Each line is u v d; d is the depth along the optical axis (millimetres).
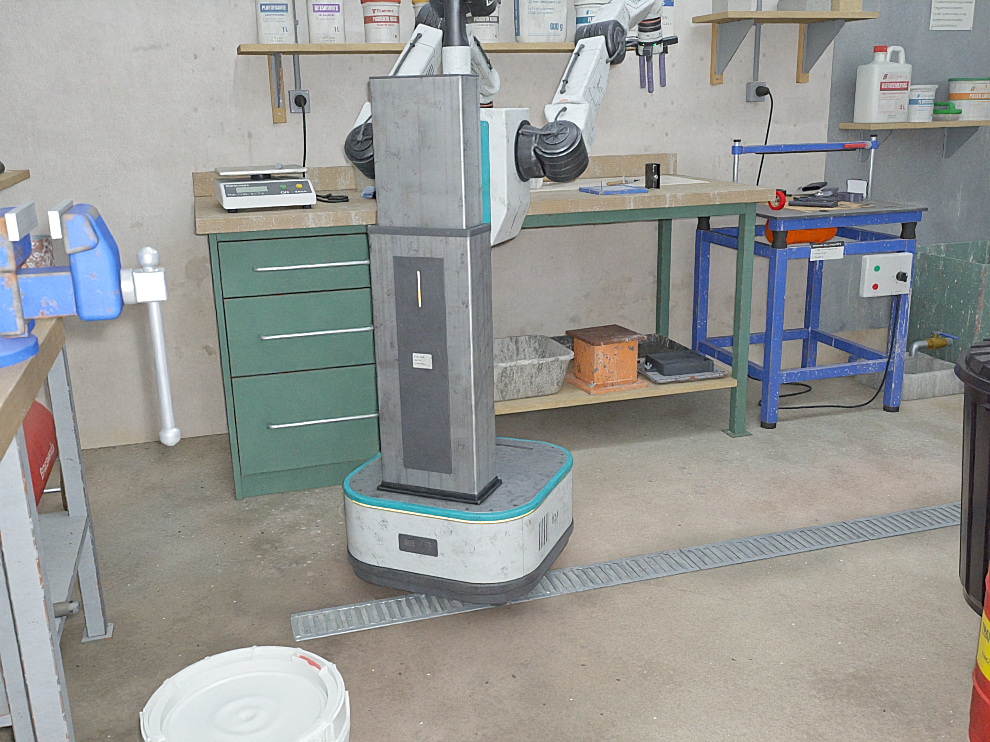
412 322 2106
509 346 3338
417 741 1773
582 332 3245
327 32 3040
